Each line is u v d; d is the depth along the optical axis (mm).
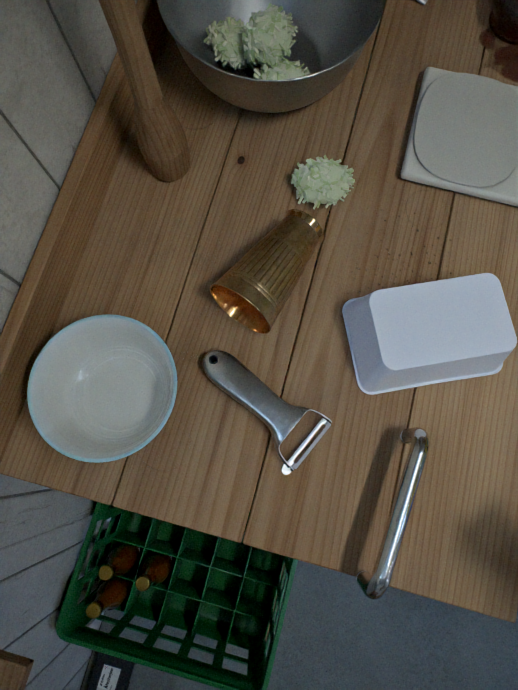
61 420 499
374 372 512
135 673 1243
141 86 466
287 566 953
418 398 550
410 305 502
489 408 548
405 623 1274
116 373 543
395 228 598
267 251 517
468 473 531
